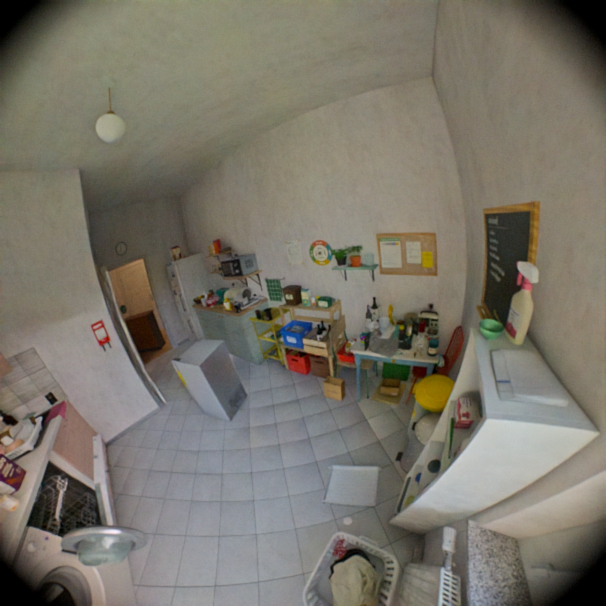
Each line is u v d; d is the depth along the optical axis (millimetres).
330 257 2271
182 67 614
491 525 224
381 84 1056
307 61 804
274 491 1097
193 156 2099
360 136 1513
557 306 240
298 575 477
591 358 137
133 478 1000
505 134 333
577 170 141
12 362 647
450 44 394
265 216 2562
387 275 1979
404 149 1351
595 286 140
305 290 2393
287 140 1938
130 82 550
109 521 455
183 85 769
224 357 2042
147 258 3223
